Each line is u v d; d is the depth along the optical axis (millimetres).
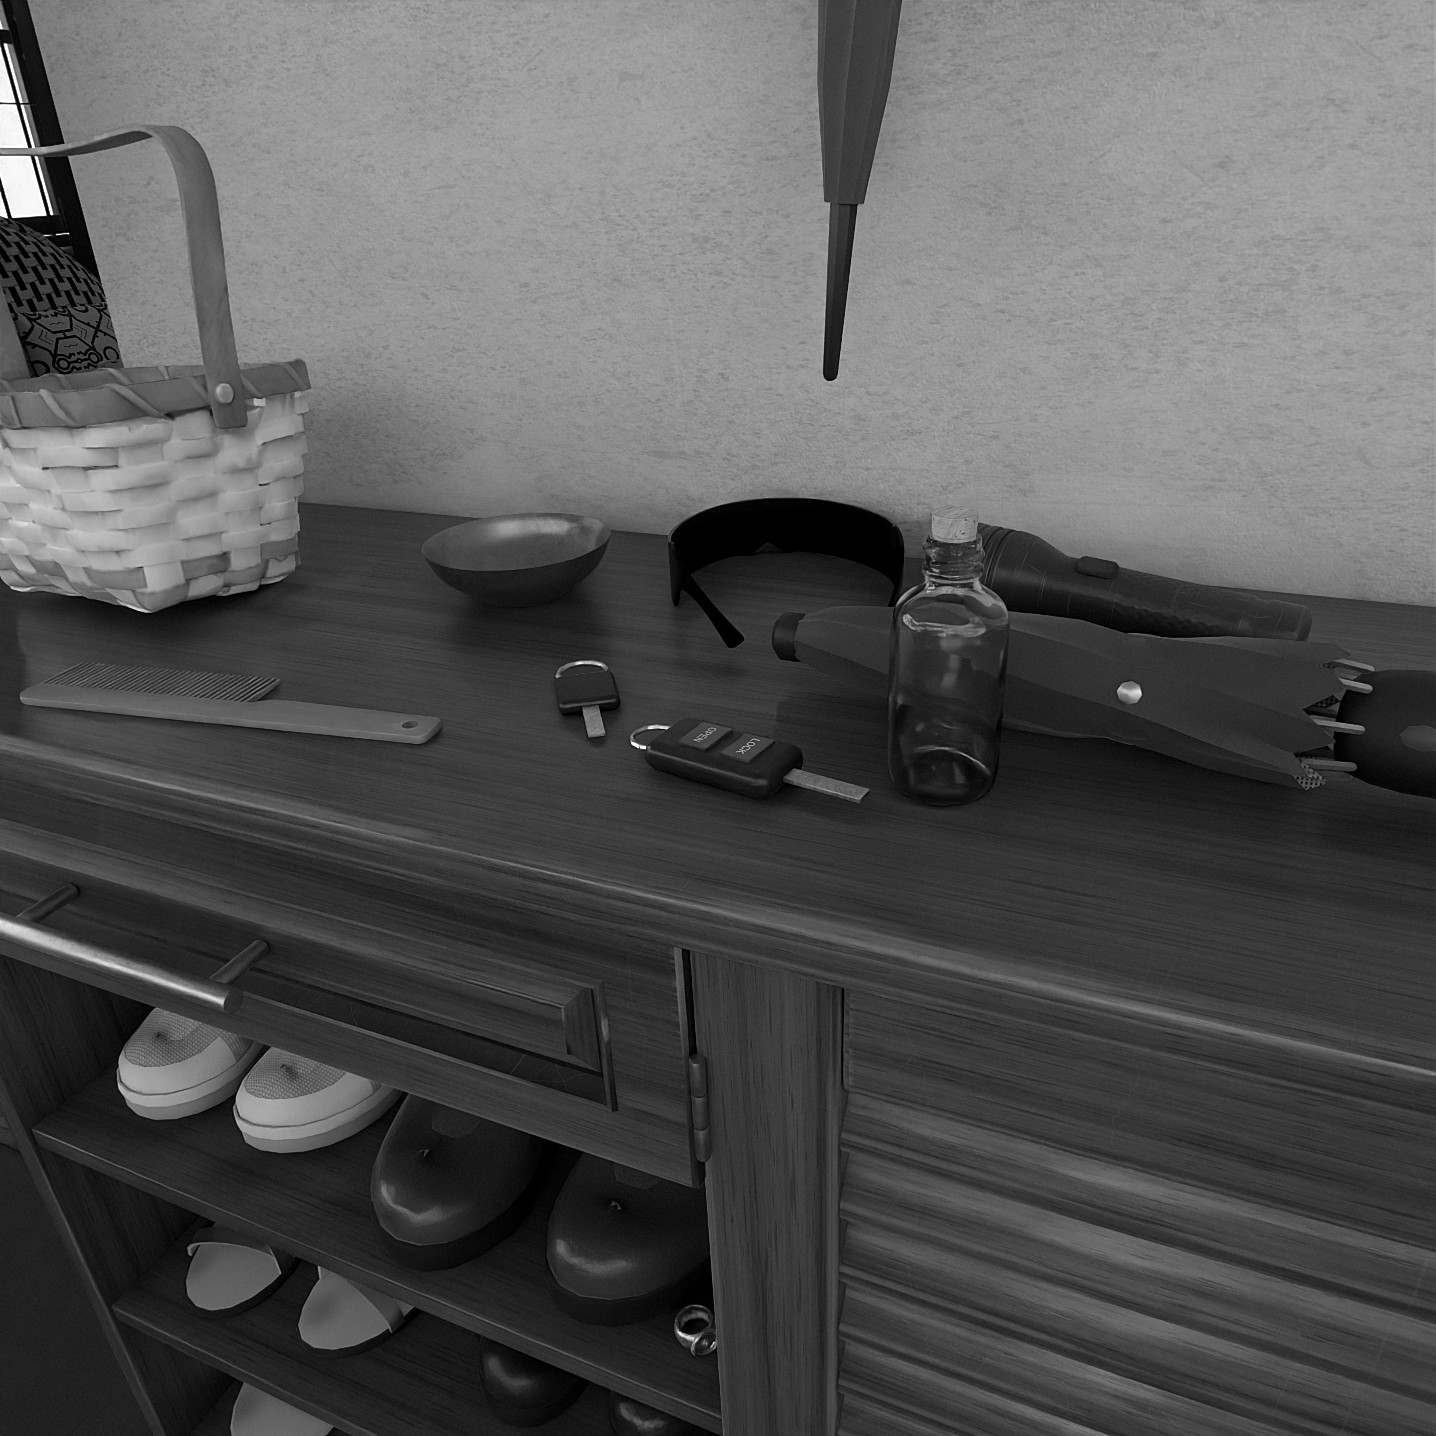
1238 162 493
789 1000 367
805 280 592
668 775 413
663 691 480
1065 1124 343
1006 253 547
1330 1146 309
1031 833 368
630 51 577
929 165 544
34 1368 1039
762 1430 485
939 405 592
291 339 744
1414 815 368
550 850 371
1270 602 464
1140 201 515
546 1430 714
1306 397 522
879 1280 413
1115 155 511
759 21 546
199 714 469
